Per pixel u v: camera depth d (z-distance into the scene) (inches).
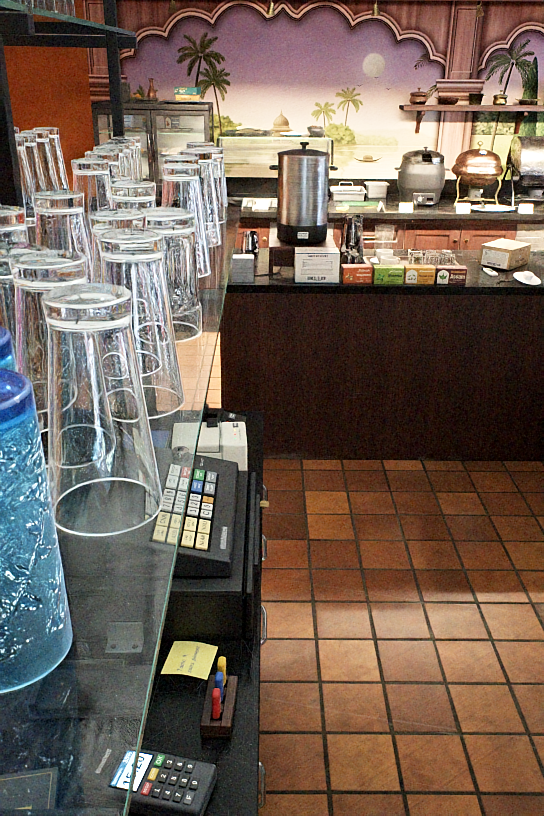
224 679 45.66
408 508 135.70
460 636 105.42
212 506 55.03
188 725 44.53
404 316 140.04
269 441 150.33
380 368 144.19
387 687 96.59
